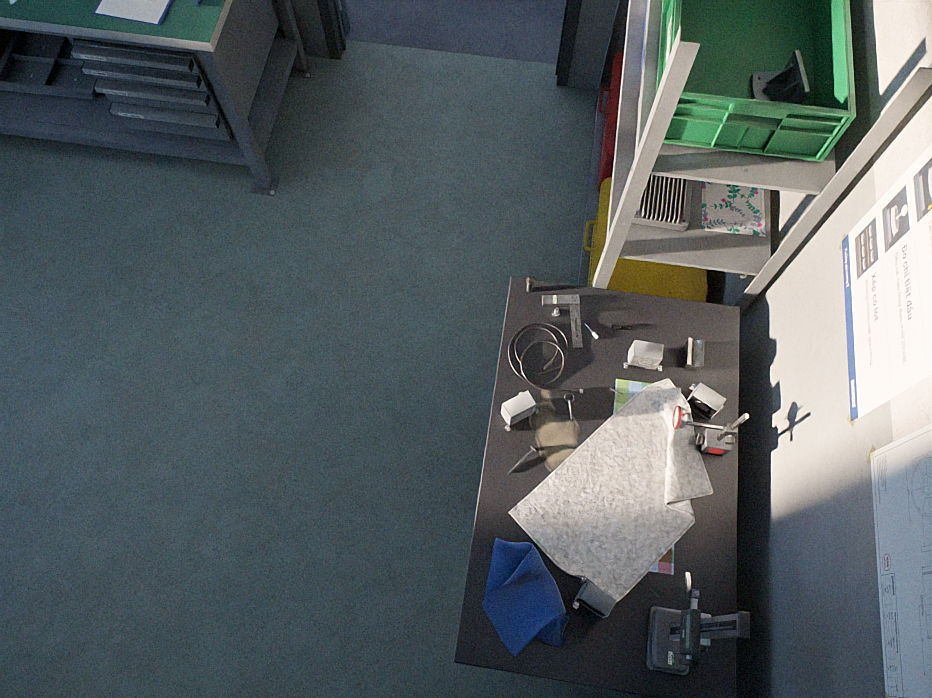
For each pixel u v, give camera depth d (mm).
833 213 1691
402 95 3309
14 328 2875
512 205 3080
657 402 1889
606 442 1859
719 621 1331
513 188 3112
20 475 2650
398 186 3120
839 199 1669
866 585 1320
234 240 3023
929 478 1175
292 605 2472
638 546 1759
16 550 2549
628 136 2159
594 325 1990
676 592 1723
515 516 1789
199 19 2361
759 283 2016
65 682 2387
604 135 2976
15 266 2982
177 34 2337
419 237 3023
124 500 2612
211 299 2919
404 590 2487
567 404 1904
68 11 2377
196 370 2802
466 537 2554
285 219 3060
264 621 2453
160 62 2444
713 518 1789
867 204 1528
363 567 2517
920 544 1174
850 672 1334
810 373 1690
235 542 2553
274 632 2439
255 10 2846
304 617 2457
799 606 1578
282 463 2660
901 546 1226
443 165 3160
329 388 2770
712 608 1709
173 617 2460
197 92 2604
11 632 2446
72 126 3009
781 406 1837
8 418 2733
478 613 1708
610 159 2752
